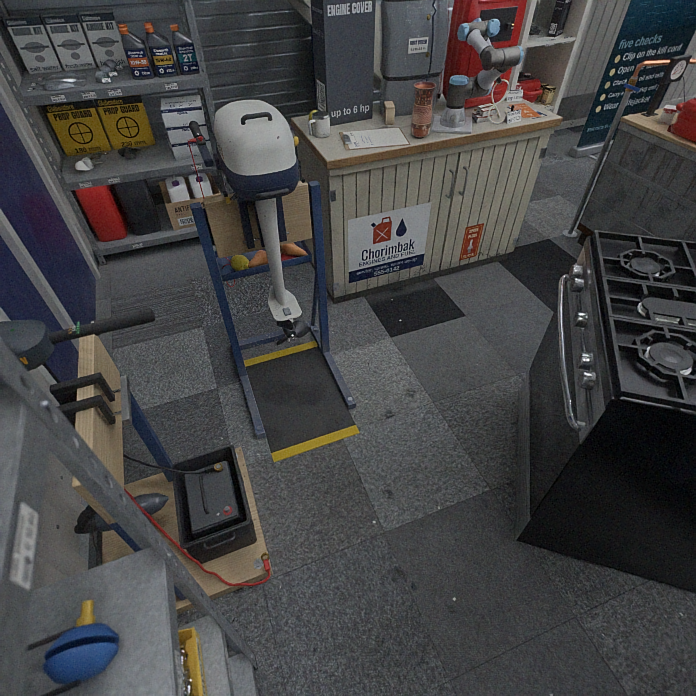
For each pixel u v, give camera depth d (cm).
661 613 157.6
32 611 71.1
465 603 159.9
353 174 218.0
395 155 215.7
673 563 151.3
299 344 251.9
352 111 234.5
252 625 156.2
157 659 66.3
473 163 239.5
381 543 174.6
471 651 150.1
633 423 111.9
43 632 69.1
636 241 152.7
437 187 241.4
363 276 265.0
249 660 139.4
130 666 65.8
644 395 105.6
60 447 54.3
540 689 143.2
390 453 202.2
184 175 378.8
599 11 389.2
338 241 241.5
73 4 287.5
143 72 251.2
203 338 256.5
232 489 167.8
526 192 267.6
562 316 151.7
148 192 298.9
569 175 391.8
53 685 64.6
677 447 113.4
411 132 220.5
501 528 178.1
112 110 285.8
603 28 401.0
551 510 150.6
